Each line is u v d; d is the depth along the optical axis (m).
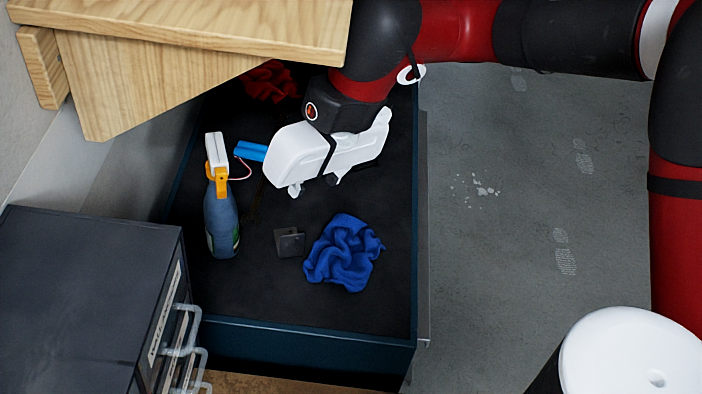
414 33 0.706
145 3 0.552
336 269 0.968
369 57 0.709
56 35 0.585
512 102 2.837
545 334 2.034
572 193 2.484
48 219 0.566
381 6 0.689
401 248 1.034
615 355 0.281
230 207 0.915
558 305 2.116
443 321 2.026
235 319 0.918
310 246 1.017
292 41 0.537
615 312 0.298
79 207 0.747
